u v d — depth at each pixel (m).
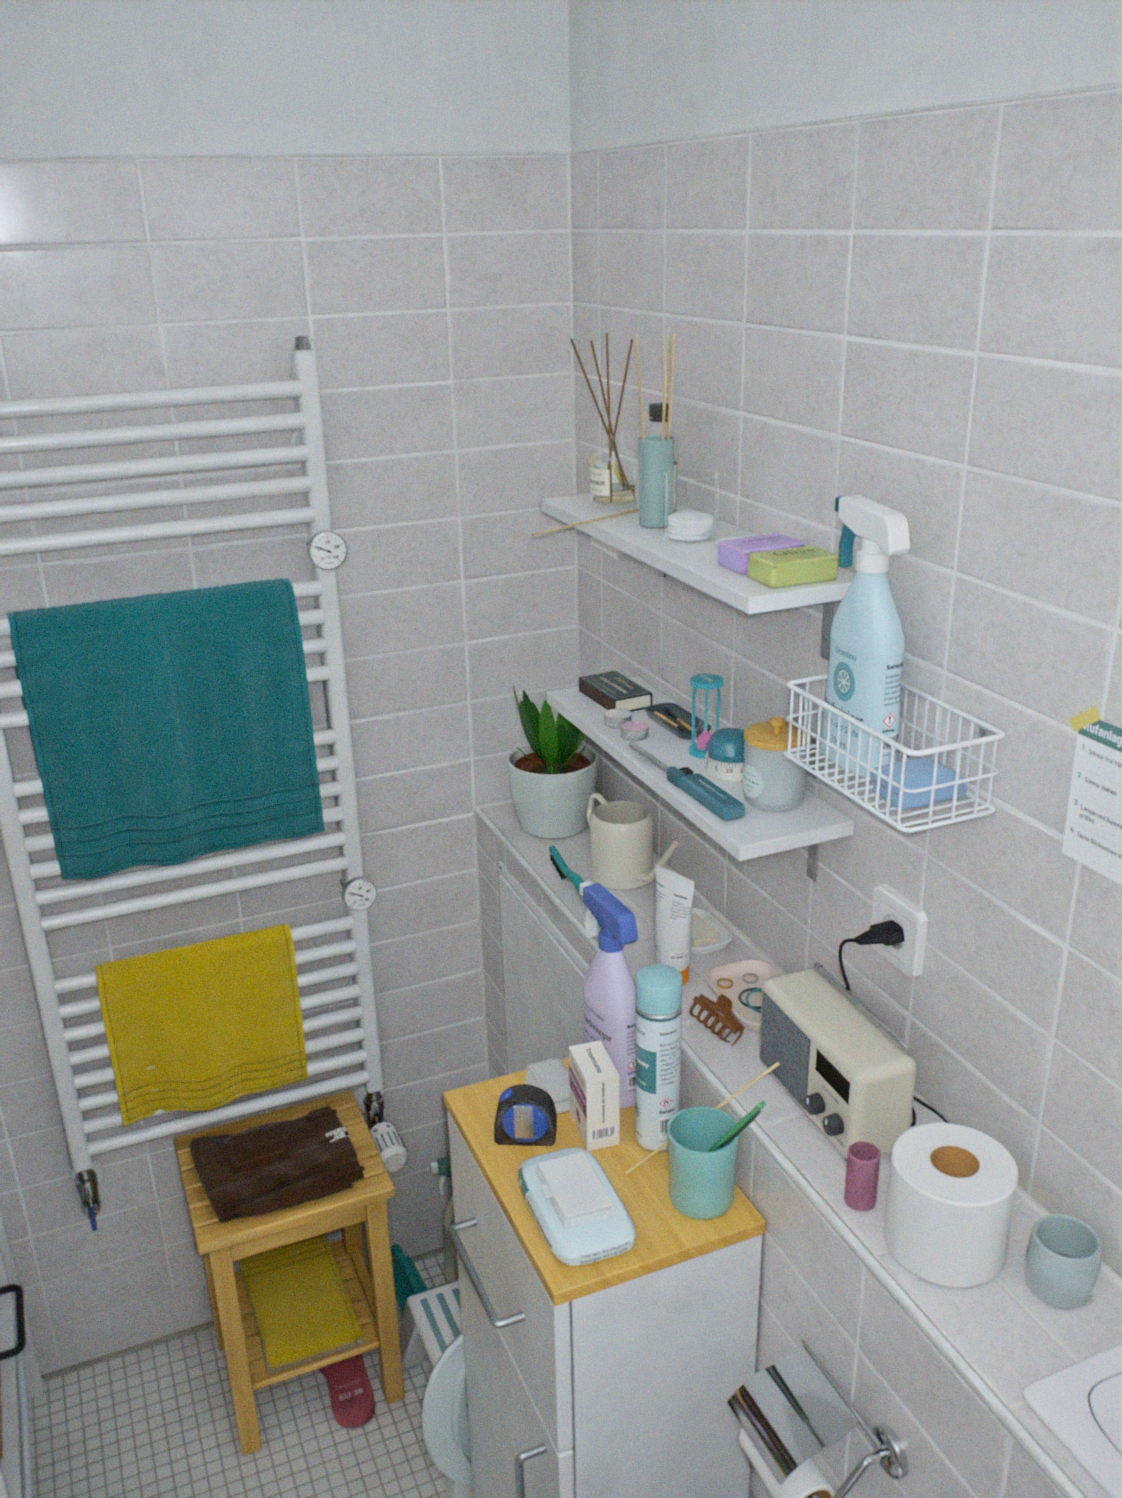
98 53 1.568
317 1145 2.022
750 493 1.535
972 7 1.079
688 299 1.592
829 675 1.308
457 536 1.966
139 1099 1.967
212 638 1.752
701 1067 1.485
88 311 1.661
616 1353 1.375
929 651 1.275
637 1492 1.473
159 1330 2.275
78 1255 2.156
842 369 1.328
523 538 2.010
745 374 1.500
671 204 1.590
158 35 1.585
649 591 1.834
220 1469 2.044
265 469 1.820
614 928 1.486
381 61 1.693
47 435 1.598
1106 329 1.005
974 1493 1.110
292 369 1.721
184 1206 2.204
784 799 1.465
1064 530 1.081
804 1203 1.305
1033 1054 1.234
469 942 2.240
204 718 1.796
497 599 2.030
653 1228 1.382
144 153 1.624
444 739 2.081
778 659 1.541
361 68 1.687
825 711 1.324
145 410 1.730
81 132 1.590
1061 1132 1.216
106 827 1.790
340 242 1.751
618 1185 1.445
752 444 1.512
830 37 1.256
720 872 1.780
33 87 1.554
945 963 1.338
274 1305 2.112
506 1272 1.474
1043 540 1.106
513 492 1.977
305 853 2.056
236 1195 1.923
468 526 1.968
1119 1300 1.157
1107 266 0.993
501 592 2.028
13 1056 1.985
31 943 1.836
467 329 1.860
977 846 1.258
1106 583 1.049
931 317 1.188
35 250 1.614
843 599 1.273
